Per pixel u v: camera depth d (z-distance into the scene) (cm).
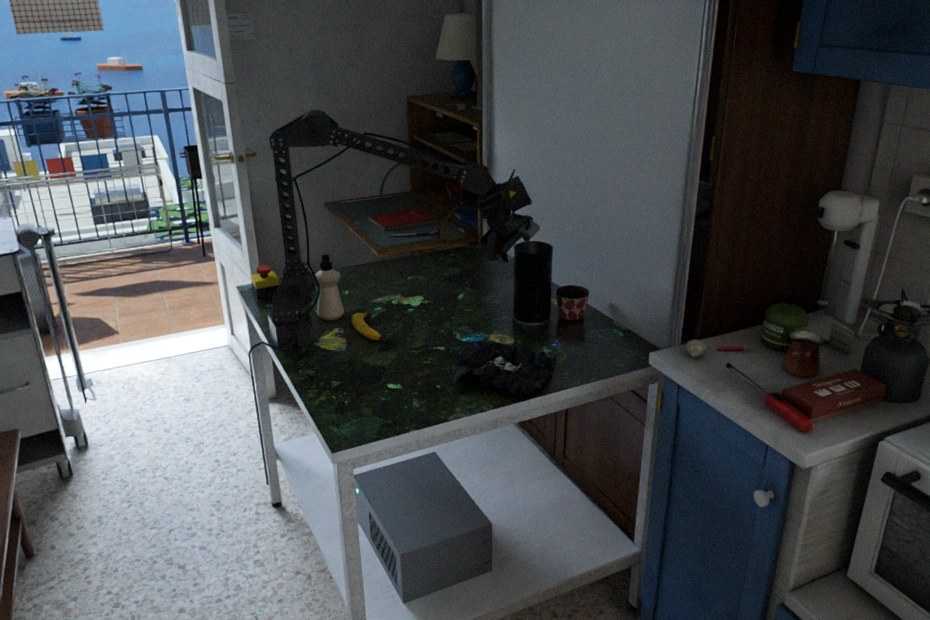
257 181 350.6
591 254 208.9
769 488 145.6
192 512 258.8
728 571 162.5
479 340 195.0
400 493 205.2
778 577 150.7
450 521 194.6
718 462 159.0
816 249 194.1
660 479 177.9
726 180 172.9
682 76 164.5
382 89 359.6
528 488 231.4
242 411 317.6
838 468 140.2
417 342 194.4
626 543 208.9
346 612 217.7
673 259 178.5
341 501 156.7
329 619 215.4
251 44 328.5
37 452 272.1
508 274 236.5
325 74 346.1
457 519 195.3
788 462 139.9
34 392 258.8
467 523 193.8
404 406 166.1
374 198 351.5
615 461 230.0
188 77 319.1
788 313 167.6
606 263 203.3
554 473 238.1
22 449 274.0
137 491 269.6
